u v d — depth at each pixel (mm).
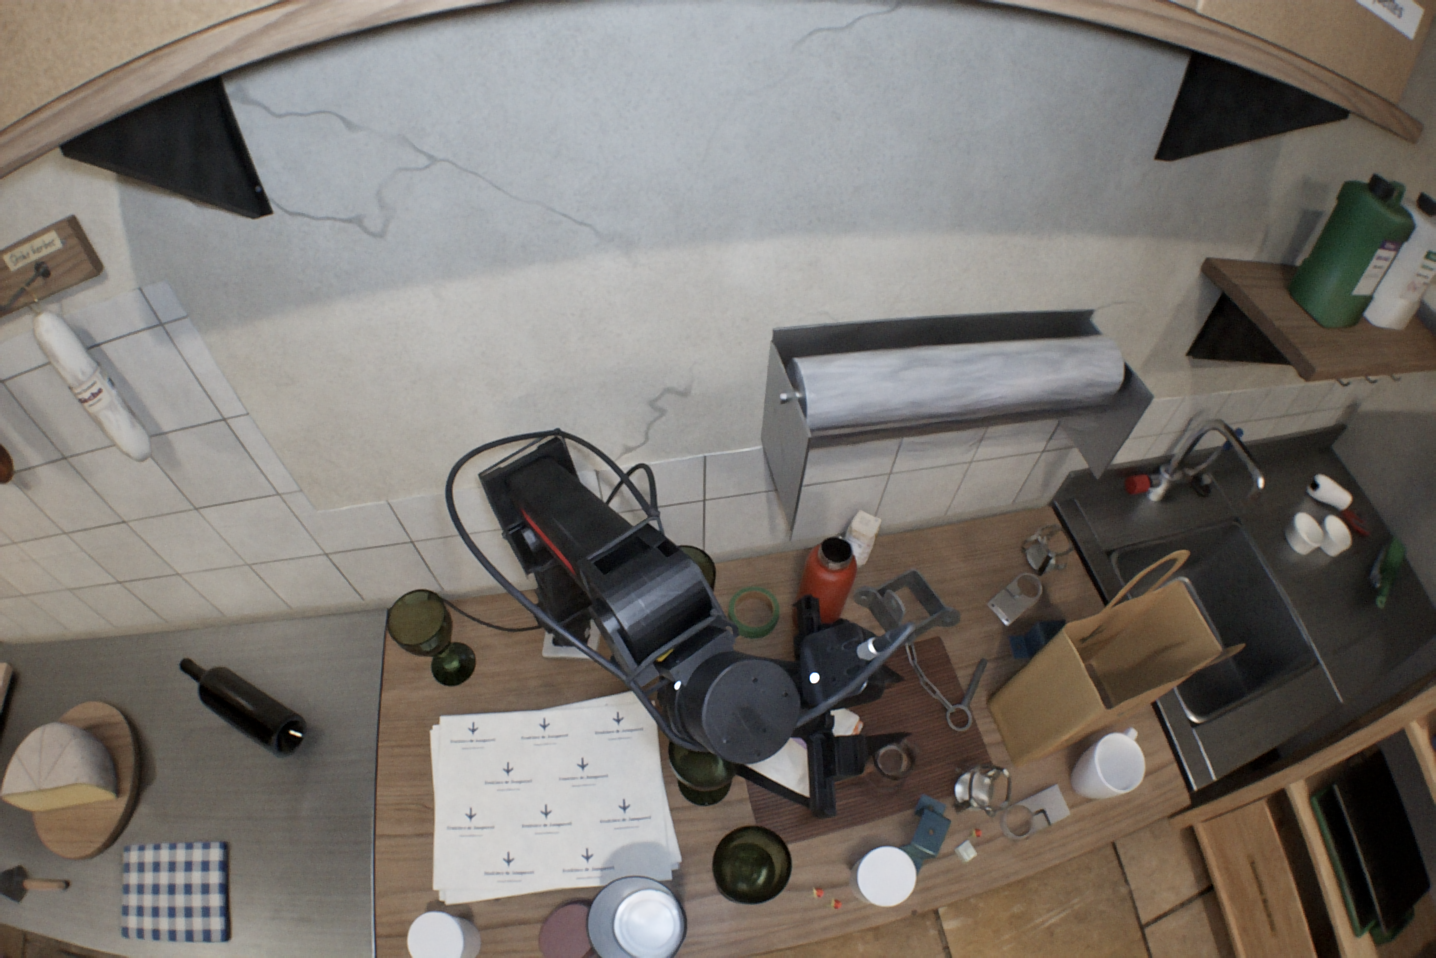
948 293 707
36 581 807
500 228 560
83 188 402
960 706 871
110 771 739
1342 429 1148
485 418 748
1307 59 266
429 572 976
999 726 849
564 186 539
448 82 442
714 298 669
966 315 733
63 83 192
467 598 1016
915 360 679
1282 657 955
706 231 602
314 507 811
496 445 523
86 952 1178
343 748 852
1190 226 653
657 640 399
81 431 607
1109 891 1380
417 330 631
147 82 206
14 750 777
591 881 723
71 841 682
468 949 649
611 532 454
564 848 749
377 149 472
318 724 873
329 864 743
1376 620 894
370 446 746
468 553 952
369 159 477
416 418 726
